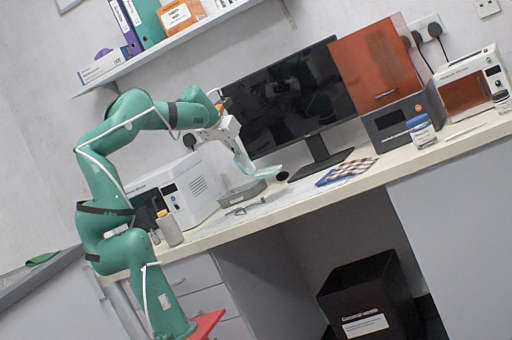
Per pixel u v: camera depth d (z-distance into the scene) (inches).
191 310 93.40
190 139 110.88
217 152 111.38
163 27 105.25
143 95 73.70
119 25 102.34
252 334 91.59
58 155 123.09
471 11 91.53
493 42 91.56
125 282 96.19
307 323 106.19
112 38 112.66
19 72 121.49
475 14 91.44
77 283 91.62
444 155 74.58
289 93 98.12
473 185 75.19
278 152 107.64
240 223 86.50
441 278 79.44
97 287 94.78
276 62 97.58
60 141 122.09
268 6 101.87
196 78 109.20
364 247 106.77
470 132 74.50
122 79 114.04
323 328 110.33
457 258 78.09
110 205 68.79
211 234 88.43
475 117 80.92
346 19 98.28
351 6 97.49
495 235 75.72
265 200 93.32
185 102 80.07
